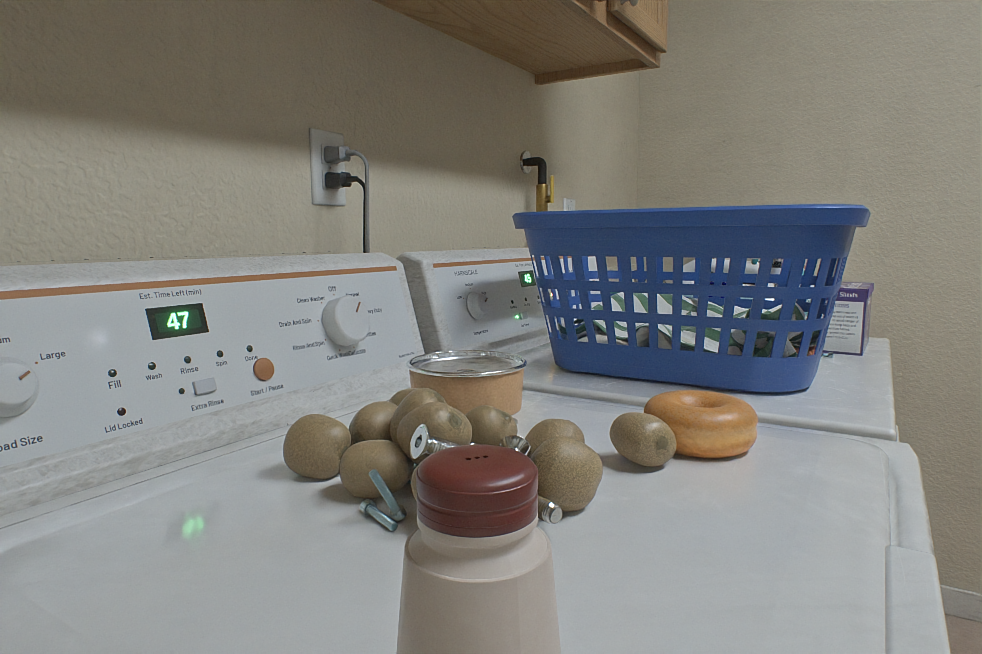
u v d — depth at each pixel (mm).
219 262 669
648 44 1303
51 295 510
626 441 477
